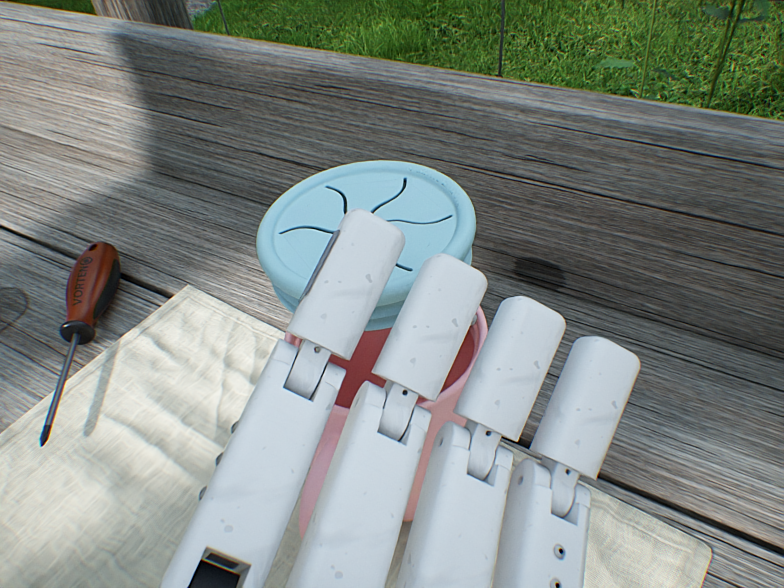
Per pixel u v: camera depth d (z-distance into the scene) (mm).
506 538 128
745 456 265
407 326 126
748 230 263
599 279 323
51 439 307
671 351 308
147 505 276
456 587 111
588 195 293
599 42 2338
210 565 100
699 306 301
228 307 363
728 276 283
